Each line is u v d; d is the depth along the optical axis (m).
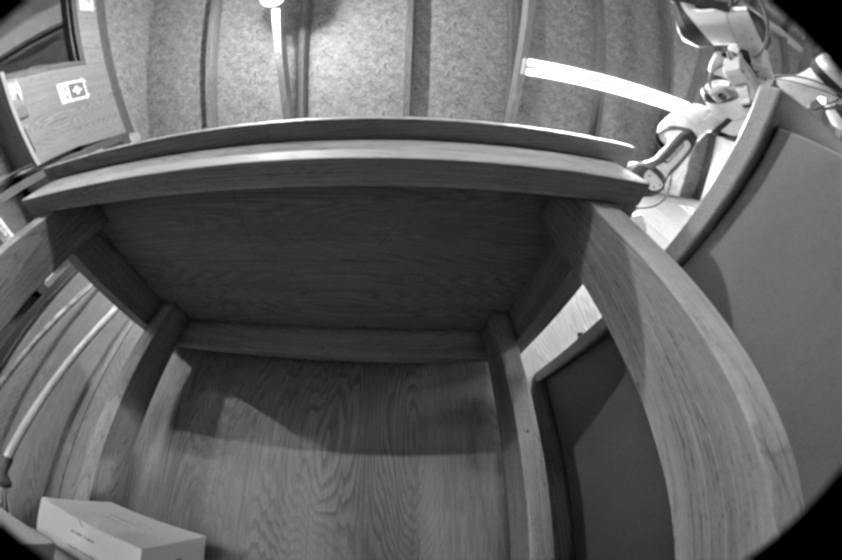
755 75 0.189
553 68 1.114
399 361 0.630
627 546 0.181
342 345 0.632
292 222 0.420
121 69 1.063
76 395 0.489
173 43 1.176
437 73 1.447
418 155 0.259
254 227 0.427
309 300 0.584
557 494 0.394
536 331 0.520
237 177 0.265
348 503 0.398
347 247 0.463
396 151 0.269
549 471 0.440
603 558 0.199
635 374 0.195
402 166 0.260
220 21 1.125
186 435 0.476
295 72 1.426
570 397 0.489
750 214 0.176
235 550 0.279
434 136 0.312
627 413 0.328
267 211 0.402
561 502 0.377
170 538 0.186
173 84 1.382
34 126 0.665
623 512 0.235
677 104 1.134
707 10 0.159
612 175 0.259
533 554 0.218
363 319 0.640
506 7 1.113
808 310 0.114
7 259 0.207
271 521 0.348
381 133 0.309
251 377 0.617
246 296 0.578
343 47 1.334
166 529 0.214
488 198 0.383
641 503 0.217
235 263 0.494
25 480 0.234
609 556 0.193
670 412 0.146
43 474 0.275
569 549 0.281
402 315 0.625
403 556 0.304
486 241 0.448
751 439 0.075
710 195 0.214
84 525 0.124
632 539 0.184
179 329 0.615
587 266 0.284
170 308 0.588
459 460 0.477
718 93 0.287
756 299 0.172
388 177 0.270
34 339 0.509
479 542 0.324
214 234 0.437
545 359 0.671
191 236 0.439
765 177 0.149
